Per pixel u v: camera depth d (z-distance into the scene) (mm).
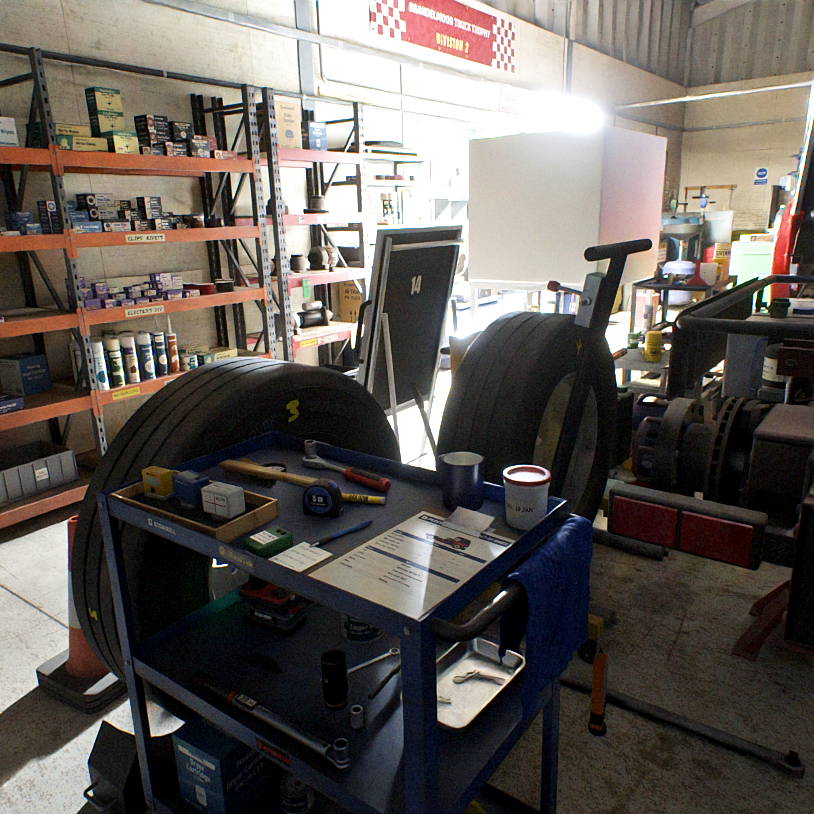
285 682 1374
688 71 11322
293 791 1497
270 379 1722
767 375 2708
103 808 1625
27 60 3356
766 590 2545
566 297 7755
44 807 1708
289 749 1203
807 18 10411
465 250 6751
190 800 1523
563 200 4301
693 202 11856
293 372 1783
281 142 4146
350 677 1382
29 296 3470
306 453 1521
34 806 1712
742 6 10727
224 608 1639
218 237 3785
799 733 1867
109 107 3323
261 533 1170
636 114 9862
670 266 8923
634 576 2663
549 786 1375
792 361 1726
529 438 2211
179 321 4242
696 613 2414
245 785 1497
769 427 1362
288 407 1760
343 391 1929
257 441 1644
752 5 10807
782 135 10863
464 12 6147
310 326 4923
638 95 9813
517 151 4401
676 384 3263
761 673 2103
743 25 10935
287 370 1775
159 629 1544
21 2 3304
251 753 1500
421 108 5870
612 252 1335
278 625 1520
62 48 3478
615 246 1352
